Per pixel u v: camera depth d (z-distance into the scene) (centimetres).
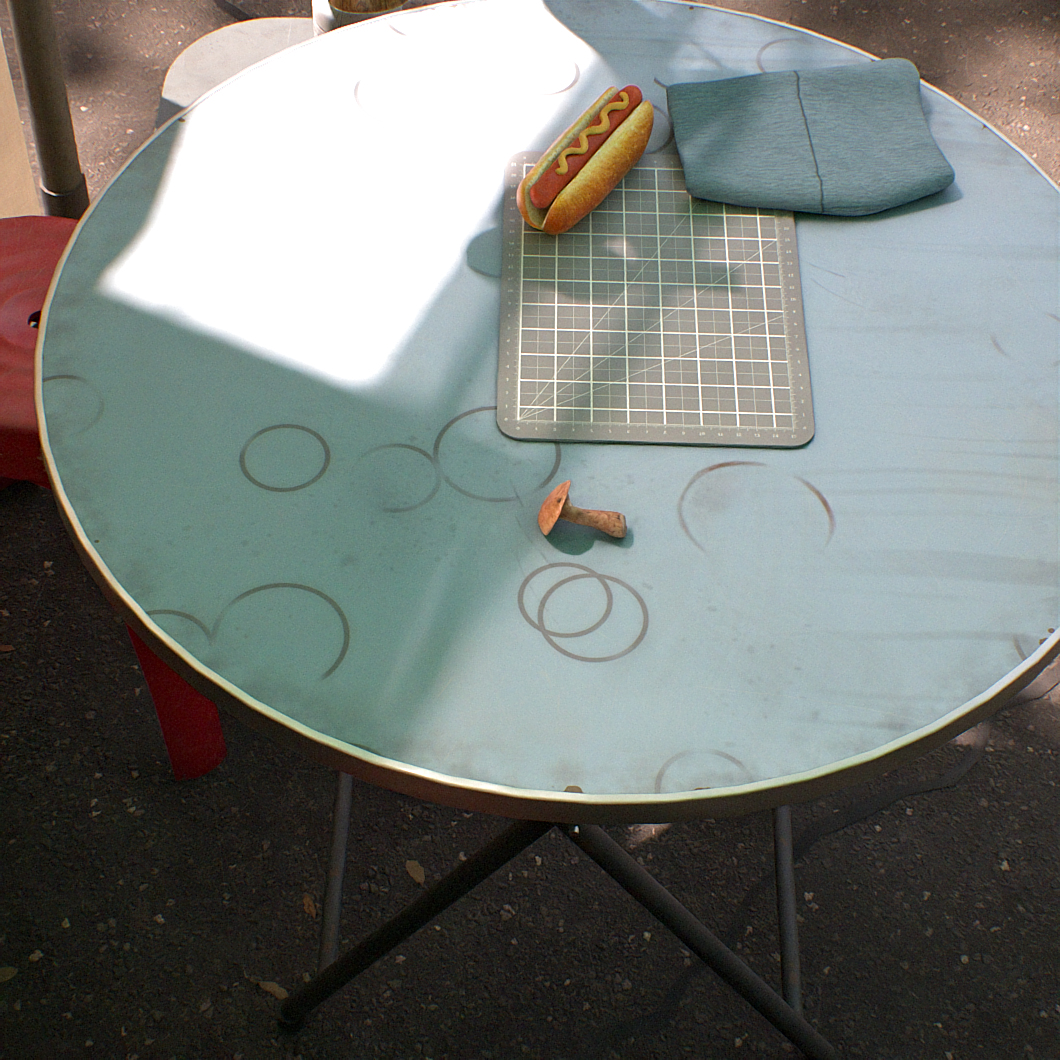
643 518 139.9
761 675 132.0
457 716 129.4
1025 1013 199.4
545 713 129.7
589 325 150.9
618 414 145.4
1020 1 301.0
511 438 144.0
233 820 210.5
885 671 132.5
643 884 170.0
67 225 199.3
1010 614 135.6
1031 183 162.7
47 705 218.8
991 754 218.2
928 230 158.9
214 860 207.5
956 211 160.3
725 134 161.7
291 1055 194.6
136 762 214.6
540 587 136.0
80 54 287.3
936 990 200.7
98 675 221.4
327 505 139.9
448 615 134.3
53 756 214.8
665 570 137.2
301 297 152.4
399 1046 195.5
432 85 168.2
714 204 159.6
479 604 134.9
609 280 154.0
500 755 127.6
